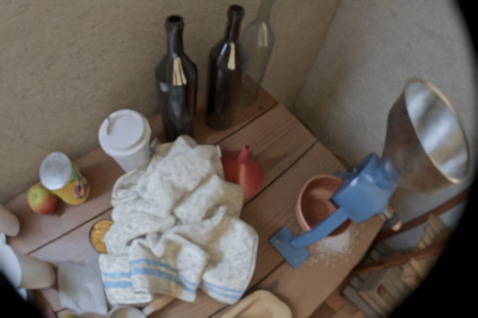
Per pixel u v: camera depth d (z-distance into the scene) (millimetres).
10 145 330
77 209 423
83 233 395
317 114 1247
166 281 299
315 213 464
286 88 1097
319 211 466
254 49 680
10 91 275
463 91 491
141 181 386
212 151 397
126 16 352
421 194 801
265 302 342
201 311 333
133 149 389
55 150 432
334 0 787
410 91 231
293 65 960
